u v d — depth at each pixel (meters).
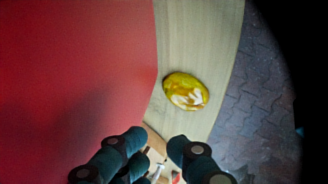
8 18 0.076
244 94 1.028
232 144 1.515
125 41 0.169
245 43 0.744
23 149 0.107
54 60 0.104
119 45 0.161
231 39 0.190
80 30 0.113
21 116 0.099
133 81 0.218
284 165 1.160
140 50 0.213
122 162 0.143
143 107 0.294
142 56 0.225
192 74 0.291
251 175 1.645
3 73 0.083
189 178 0.118
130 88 0.215
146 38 0.223
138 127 0.148
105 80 0.157
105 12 0.128
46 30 0.093
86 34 0.118
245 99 1.053
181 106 0.350
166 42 0.270
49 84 0.107
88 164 0.131
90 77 0.137
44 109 0.110
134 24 0.178
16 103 0.094
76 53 0.117
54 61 0.104
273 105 0.888
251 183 1.747
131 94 0.224
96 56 0.135
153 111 0.444
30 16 0.083
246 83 0.950
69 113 0.130
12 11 0.076
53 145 0.127
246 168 1.623
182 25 0.226
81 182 0.119
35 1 0.082
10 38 0.080
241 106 1.127
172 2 0.204
